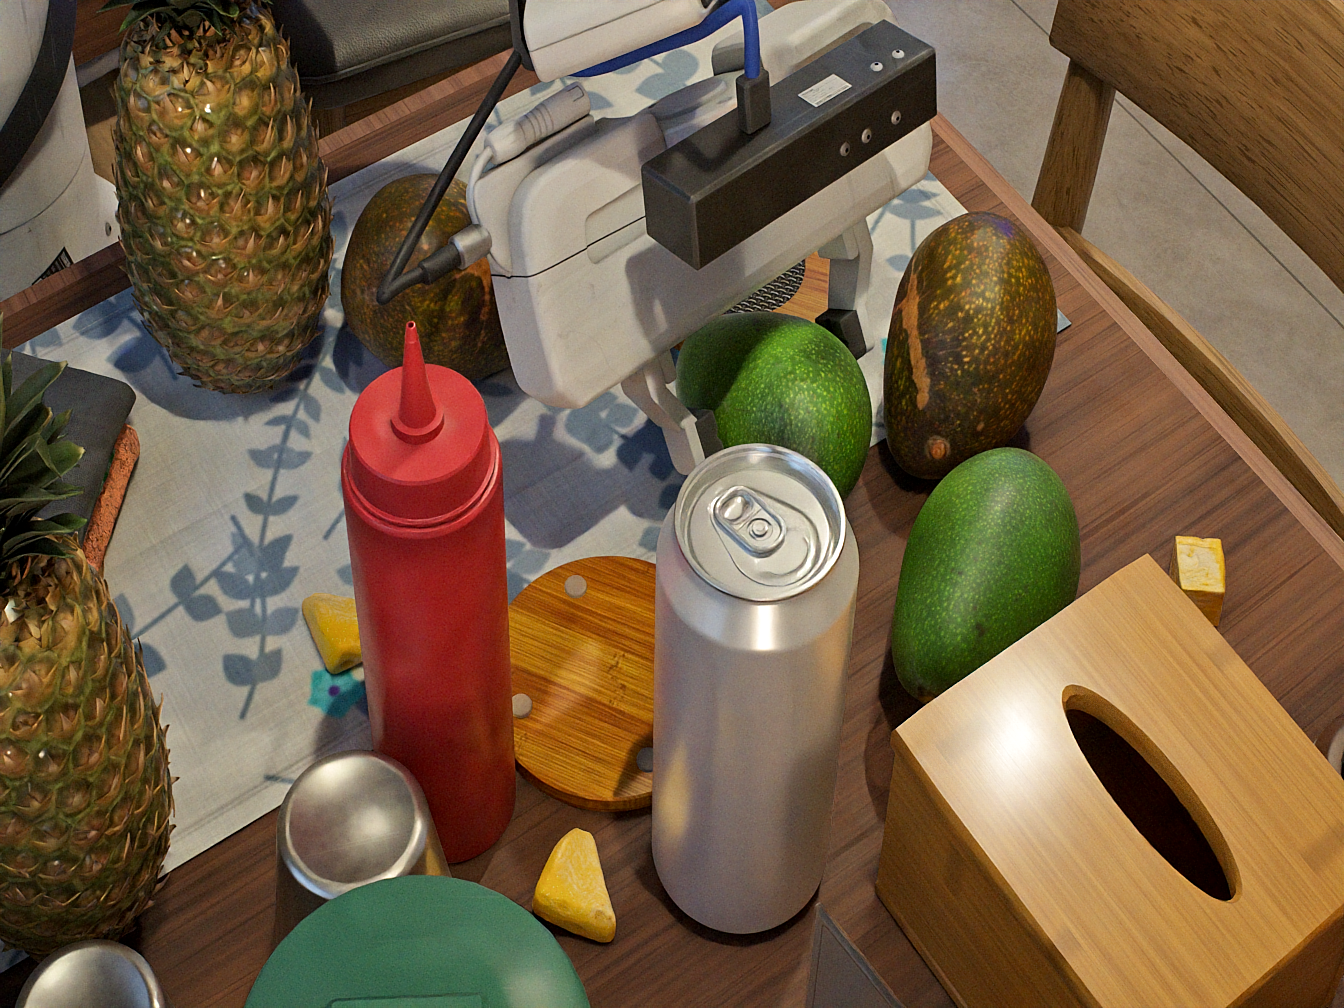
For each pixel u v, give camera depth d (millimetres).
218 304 830
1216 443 897
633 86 1026
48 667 625
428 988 508
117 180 830
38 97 949
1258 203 1058
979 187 990
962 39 2255
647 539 857
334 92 1496
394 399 661
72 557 616
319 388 903
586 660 812
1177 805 772
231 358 857
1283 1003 689
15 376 861
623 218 781
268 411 894
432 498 646
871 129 766
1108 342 931
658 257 788
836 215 833
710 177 726
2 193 968
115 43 1223
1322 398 1953
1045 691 712
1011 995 695
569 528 860
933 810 699
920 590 775
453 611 677
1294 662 828
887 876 748
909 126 779
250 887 758
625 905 758
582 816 780
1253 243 2078
